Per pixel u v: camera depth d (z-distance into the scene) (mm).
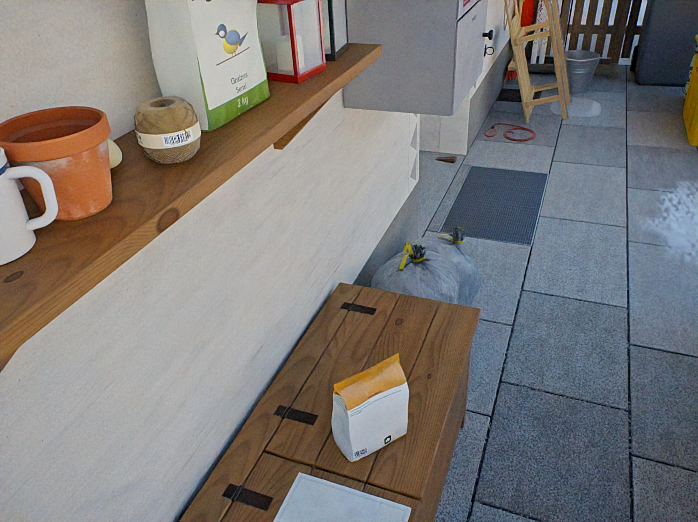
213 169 709
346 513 1089
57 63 707
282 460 1197
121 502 960
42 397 769
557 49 3610
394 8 1382
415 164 2412
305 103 907
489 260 2565
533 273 2467
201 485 1193
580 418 1810
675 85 4365
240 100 856
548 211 2903
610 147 3513
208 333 1122
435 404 1301
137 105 844
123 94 815
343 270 1792
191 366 1086
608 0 4653
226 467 1190
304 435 1247
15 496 756
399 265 1834
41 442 780
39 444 778
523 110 3868
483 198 3082
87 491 879
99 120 626
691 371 1954
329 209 1603
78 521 872
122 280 873
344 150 1637
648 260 2505
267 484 1151
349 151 1675
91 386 850
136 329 922
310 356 1453
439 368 1395
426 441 1218
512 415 1833
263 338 1349
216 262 1108
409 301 1620
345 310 1601
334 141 1557
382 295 1650
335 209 1645
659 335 2108
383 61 1460
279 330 1424
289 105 898
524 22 4393
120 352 896
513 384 1948
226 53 811
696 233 2663
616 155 3413
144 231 602
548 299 2313
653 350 2046
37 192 589
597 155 3427
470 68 1586
